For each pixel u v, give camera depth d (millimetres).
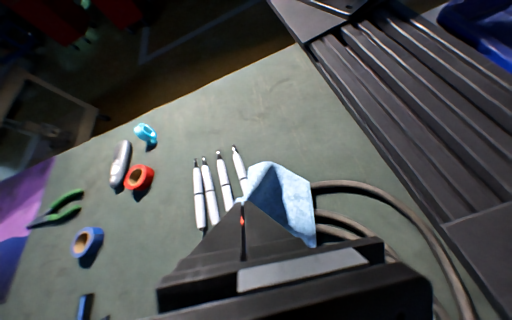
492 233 147
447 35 232
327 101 296
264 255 63
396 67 237
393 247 199
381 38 262
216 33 1982
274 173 256
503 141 173
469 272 170
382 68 245
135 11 2386
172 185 328
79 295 299
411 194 208
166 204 316
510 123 183
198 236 275
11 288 353
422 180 181
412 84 222
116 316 266
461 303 159
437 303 163
